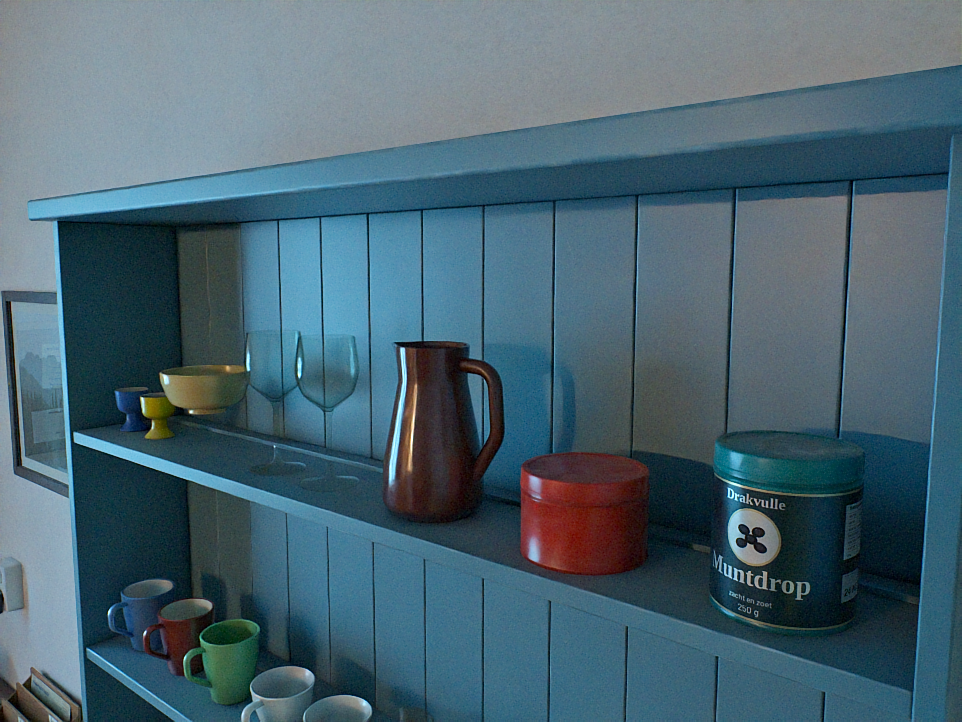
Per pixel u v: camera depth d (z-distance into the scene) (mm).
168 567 1317
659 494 746
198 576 1329
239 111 1170
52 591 1816
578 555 622
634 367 752
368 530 752
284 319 1108
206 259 1227
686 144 474
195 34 1229
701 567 640
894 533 614
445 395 743
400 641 1006
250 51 1139
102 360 1206
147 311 1256
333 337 1041
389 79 960
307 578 1126
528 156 551
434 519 745
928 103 390
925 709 443
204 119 1233
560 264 796
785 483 512
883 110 403
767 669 505
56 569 1789
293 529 1138
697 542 681
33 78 1637
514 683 886
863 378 619
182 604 1174
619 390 764
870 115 408
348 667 1082
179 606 1172
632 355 752
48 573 1823
